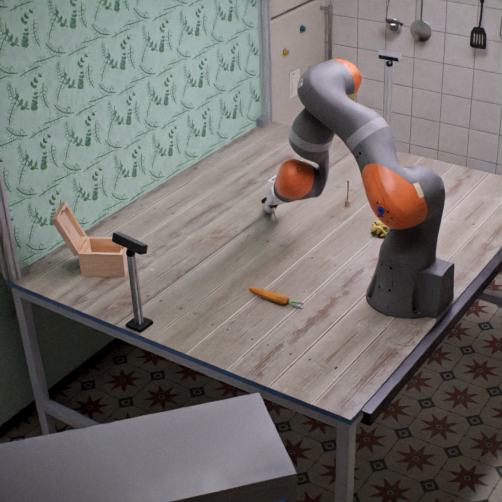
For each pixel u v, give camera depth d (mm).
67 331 3561
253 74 3967
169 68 3486
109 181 3377
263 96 4052
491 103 4240
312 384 2547
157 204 3492
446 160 4513
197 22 3549
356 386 2533
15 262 3030
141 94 3393
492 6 4022
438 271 2745
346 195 3502
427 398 3608
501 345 3882
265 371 2604
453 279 2822
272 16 4080
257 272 3055
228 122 3910
